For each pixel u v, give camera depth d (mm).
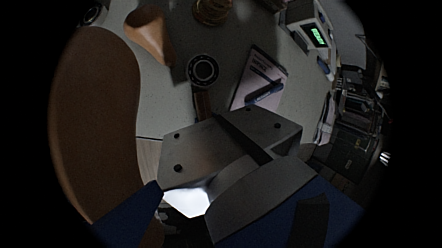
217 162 71
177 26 154
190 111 218
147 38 110
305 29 198
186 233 1910
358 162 1672
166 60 148
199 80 186
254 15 198
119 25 105
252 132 92
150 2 111
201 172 66
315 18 142
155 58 145
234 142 86
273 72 261
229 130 95
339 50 432
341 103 543
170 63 156
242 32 204
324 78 433
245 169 55
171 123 209
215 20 163
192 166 72
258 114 117
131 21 80
